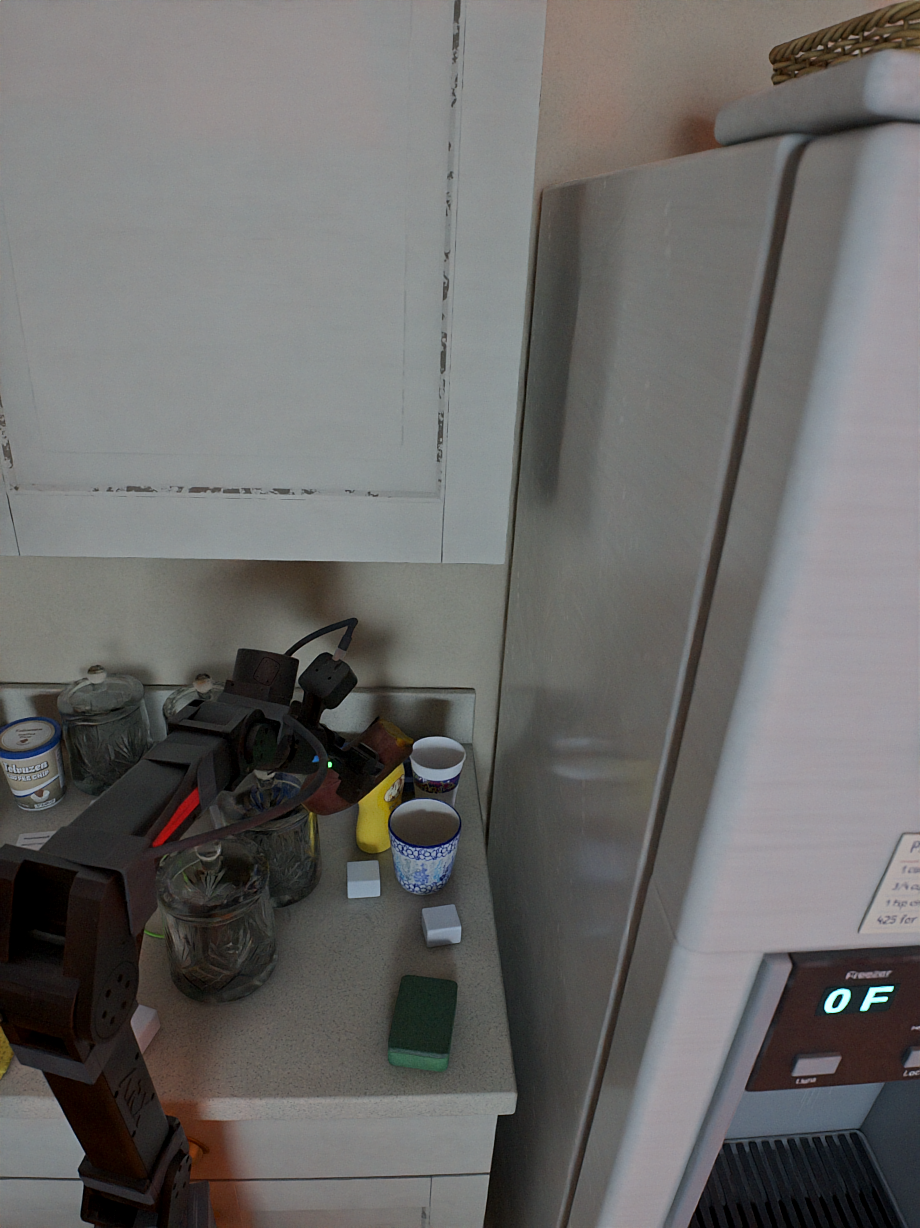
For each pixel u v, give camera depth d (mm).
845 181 284
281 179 692
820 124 312
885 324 293
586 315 702
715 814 408
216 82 653
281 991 900
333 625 836
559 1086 760
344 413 792
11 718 1272
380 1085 805
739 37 923
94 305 729
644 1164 553
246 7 629
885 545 336
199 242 711
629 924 552
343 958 946
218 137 673
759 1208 693
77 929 473
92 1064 504
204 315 740
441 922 966
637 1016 522
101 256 710
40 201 685
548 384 882
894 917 443
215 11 629
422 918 984
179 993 888
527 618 1006
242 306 739
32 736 1122
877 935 453
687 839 441
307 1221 944
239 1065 815
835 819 407
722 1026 482
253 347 757
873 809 406
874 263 283
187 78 650
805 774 392
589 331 690
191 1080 796
